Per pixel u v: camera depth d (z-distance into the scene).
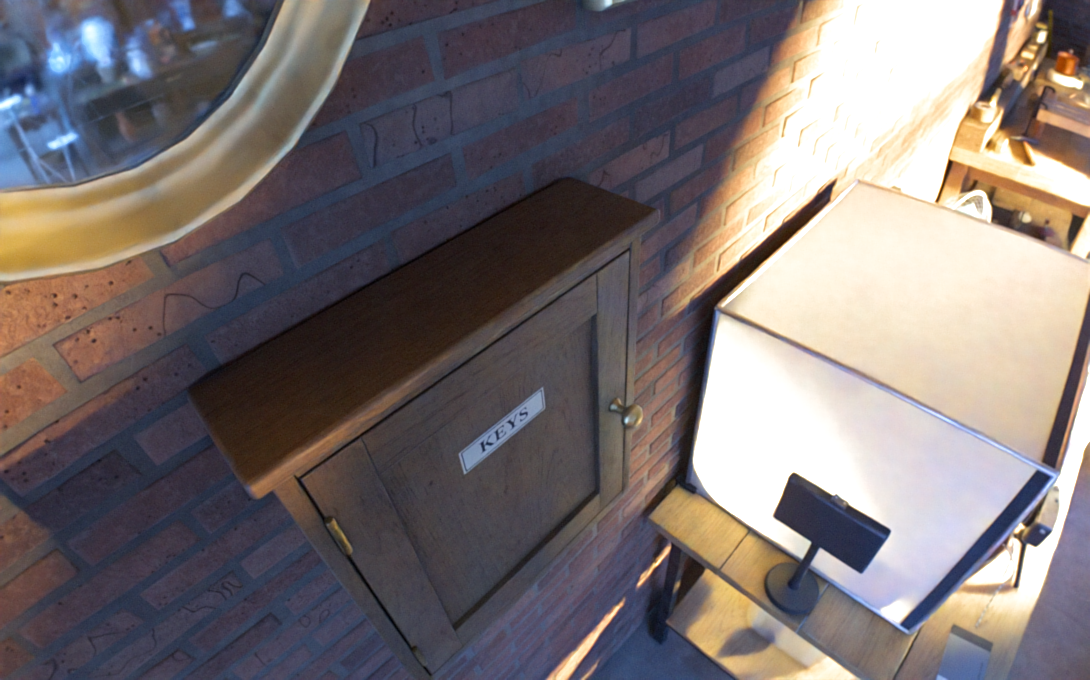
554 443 0.582
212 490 0.428
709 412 1.044
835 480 0.902
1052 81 2.661
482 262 0.452
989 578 0.986
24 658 0.356
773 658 1.424
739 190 0.855
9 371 0.291
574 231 0.475
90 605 0.385
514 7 0.432
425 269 0.452
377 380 0.362
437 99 0.418
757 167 0.869
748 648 1.452
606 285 0.504
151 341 0.346
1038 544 0.894
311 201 0.387
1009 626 0.912
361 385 0.360
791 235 1.121
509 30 0.436
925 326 0.824
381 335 0.395
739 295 0.913
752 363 0.902
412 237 0.459
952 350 0.783
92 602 0.385
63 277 0.293
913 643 0.924
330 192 0.394
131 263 0.318
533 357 0.472
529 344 0.460
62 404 0.321
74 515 0.351
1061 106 2.176
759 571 1.064
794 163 0.969
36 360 0.301
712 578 1.609
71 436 0.330
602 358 0.558
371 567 0.440
